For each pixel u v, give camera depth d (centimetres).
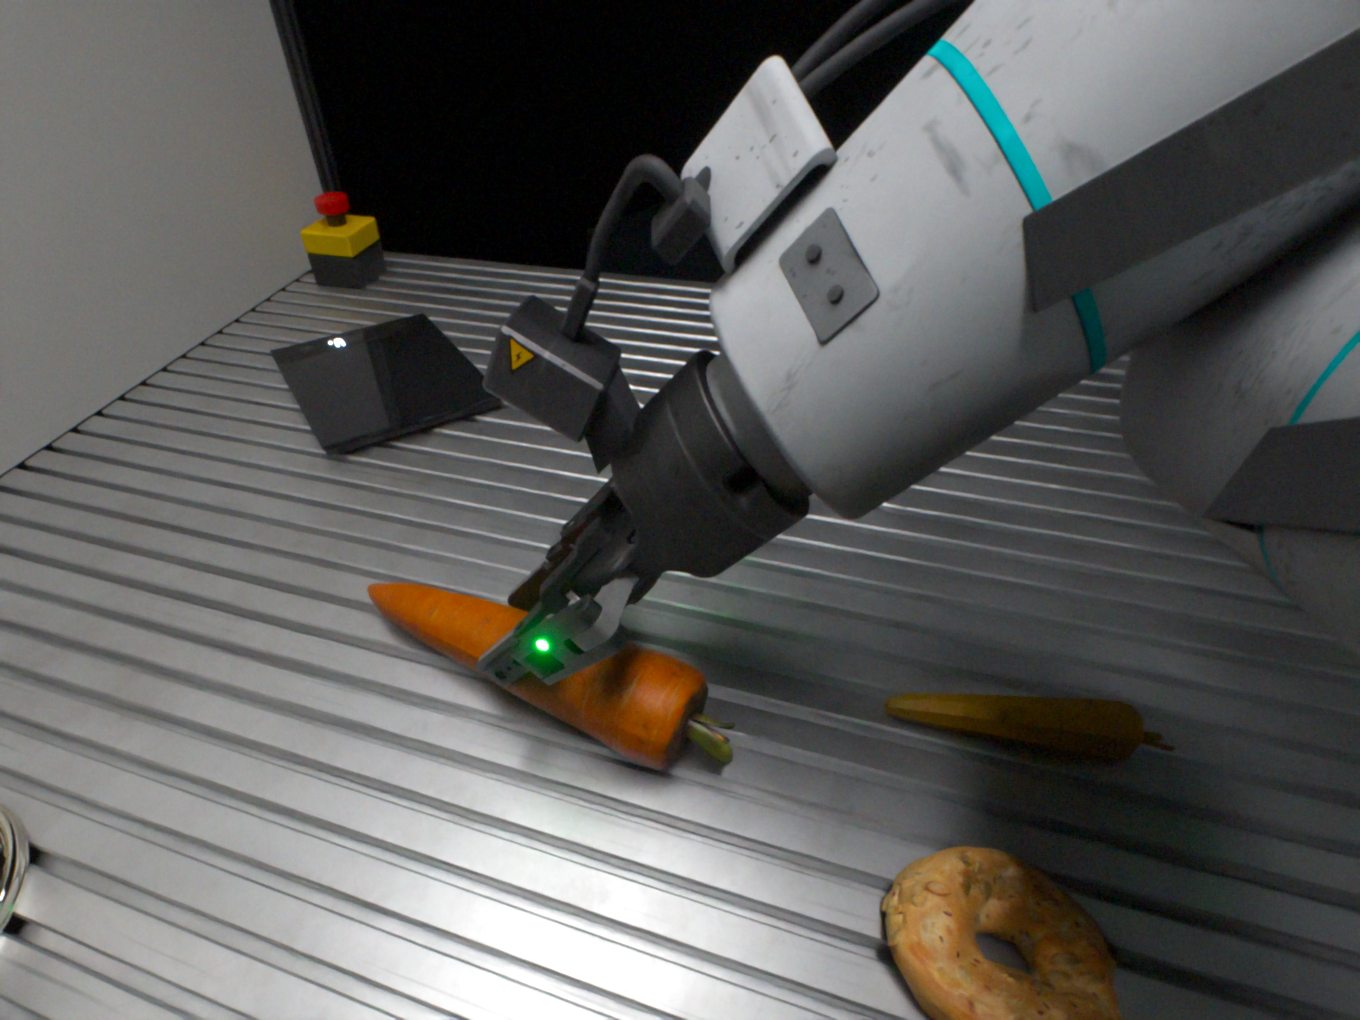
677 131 232.0
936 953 23.7
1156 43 11.2
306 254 75.4
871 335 15.4
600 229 18.9
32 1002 26.4
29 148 47.2
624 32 165.3
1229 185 11.7
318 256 70.8
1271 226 12.6
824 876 29.7
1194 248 12.9
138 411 56.8
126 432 54.6
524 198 139.1
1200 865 29.1
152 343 60.2
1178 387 16.2
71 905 28.9
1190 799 30.2
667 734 28.0
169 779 34.3
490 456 50.4
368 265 72.4
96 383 56.2
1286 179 11.4
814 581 40.3
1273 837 30.1
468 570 42.1
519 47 120.8
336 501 47.4
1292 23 10.5
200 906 28.6
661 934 27.2
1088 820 29.7
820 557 41.7
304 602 40.7
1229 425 13.8
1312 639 36.4
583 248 179.9
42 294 50.4
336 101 83.5
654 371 58.1
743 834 29.9
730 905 29.0
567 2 133.2
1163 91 11.4
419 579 41.8
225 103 60.8
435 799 31.7
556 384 20.4
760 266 17.0
